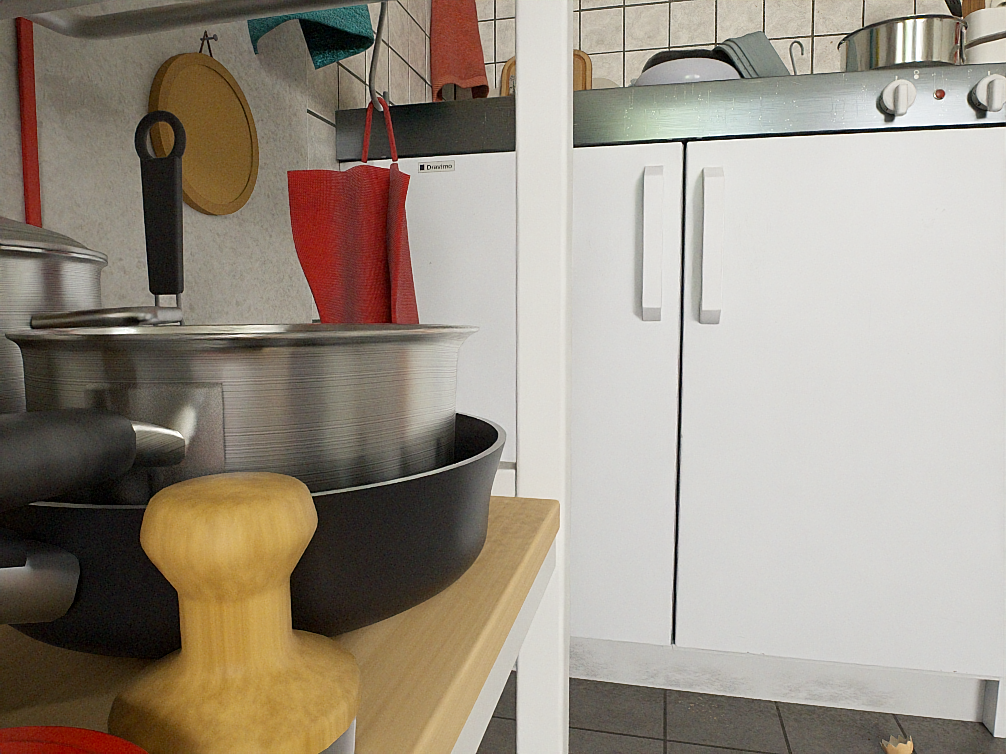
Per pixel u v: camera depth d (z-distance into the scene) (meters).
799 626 0.925
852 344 0.876
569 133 0.317
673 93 0.895
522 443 0.327
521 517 0.295
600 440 0.967
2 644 0.179
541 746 0.340
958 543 0.867
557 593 0.330
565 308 0.317
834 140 0.858
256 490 0.119
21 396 0.269
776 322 0.896
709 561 0.946
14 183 0.511
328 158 1.002
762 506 0.922
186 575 0.111
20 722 0.144
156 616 0.161
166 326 0.282
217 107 0.731
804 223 0.876
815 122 0.858
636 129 0.911
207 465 0.171
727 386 0.919
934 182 0.835
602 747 0.897
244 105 0.775
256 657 0.119
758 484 0.921
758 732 0.925
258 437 0.175
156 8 0.435
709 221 0.872
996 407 0.842
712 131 0.888
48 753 0.093
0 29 0.495
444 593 0.215
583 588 0.994
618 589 0.981
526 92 0.311
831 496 0.900
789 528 0.916
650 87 0.902
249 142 0.790
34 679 0.162
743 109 0.877
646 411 0.948
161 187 0.448
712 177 0.866
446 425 0.226
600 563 0.984
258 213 0.831
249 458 0.175
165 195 0.447
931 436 0.863
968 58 1.119
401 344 0.198
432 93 1.424
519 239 0.318
